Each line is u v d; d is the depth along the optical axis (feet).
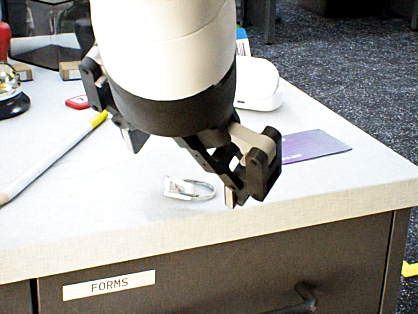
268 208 1.936
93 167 2.085
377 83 11.514
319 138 2.313
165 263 1.926
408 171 2.127
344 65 12.290
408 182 2.091
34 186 1.970
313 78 11.634
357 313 2.268
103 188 1.972
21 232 1.756
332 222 2.092
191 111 1.386
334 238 2.117
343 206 2.032
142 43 1.205
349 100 10.786
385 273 2.254
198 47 1.236
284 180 2.049
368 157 2.205
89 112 2.459
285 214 1.965
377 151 2.247
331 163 2.159
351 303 2.242
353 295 2.233
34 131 2.301
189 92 1.329
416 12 14.223
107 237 1.784
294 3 16.194
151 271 1.917
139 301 1.940
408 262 6.906
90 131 2.315
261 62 2.400
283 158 2.169
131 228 1.800
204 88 1.340
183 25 1.174
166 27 1.167
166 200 1.923
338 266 2.164
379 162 2.176
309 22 14.757
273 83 2.409
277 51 12.890
